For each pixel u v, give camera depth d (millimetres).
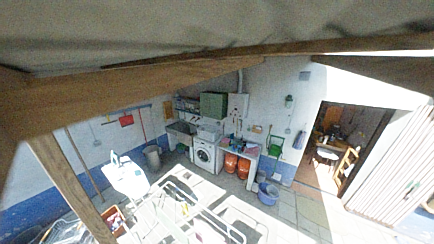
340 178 2357
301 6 145
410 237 1471
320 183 2373
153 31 252
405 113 1273
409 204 1350
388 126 1453
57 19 140
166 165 2827
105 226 900
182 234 951
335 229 1598
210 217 1774
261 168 2510
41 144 561
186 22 162
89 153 1850
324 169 2754
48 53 316
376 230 1571
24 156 1297
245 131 2463
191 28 319
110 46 321
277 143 2164
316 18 173
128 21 200
